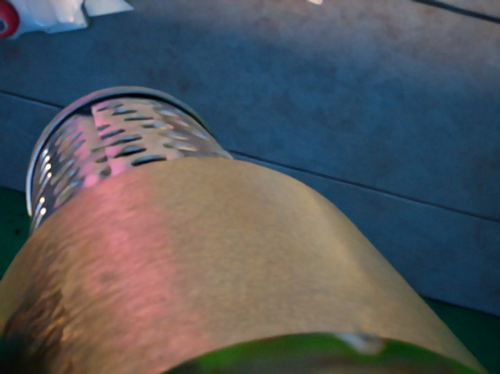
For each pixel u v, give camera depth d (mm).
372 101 573
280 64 567
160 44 571
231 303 76
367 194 610
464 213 610
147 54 576
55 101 606
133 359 73
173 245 89
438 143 584
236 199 99
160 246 89
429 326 80
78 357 78
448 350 75
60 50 583
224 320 73
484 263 633
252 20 553
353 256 91
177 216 95
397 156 594
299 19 548
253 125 595
